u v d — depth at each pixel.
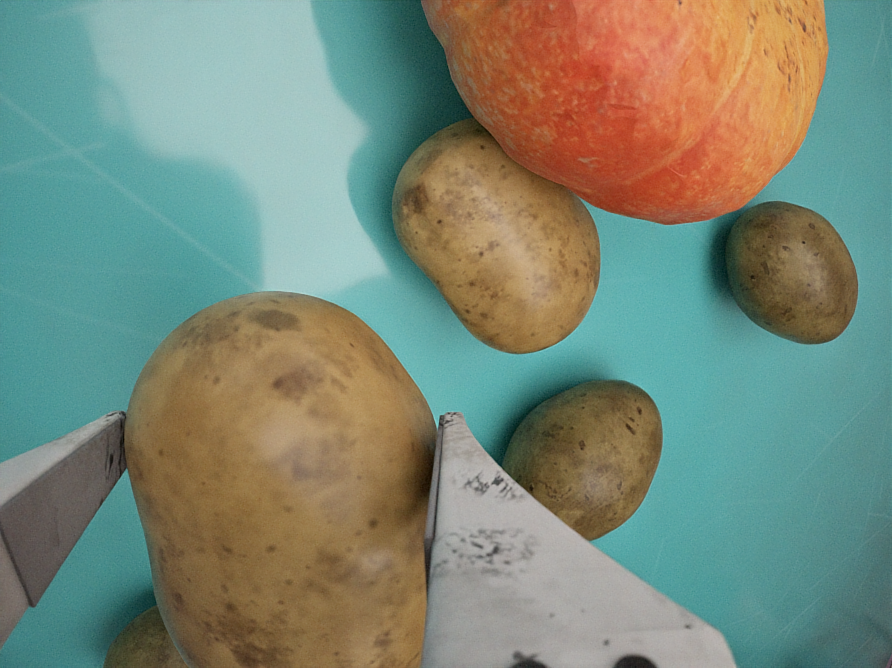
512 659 0.060
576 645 0.061
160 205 0.228
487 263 0.228
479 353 0.310
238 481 0.106
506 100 0.172
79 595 0.264
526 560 0.077
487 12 0.160
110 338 0.236
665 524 0.425
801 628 0.620
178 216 0.232
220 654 0.115
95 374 0.238
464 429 0.121
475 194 0.221
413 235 0.231
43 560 0.098
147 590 0.278
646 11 0.146
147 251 0.232
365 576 0.110
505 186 0.223
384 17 0.238
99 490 0.119
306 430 0.109
